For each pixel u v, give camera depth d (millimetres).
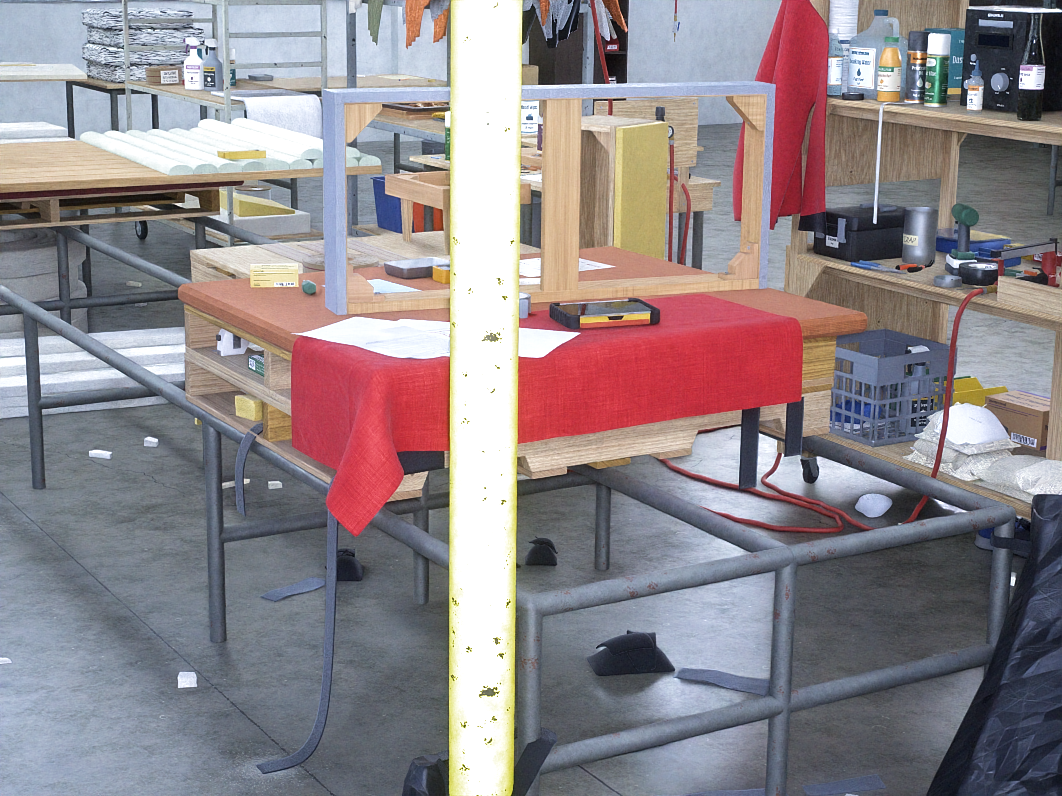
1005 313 5277
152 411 6998
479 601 3202
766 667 4644
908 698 4468
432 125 9335
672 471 6315
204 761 4080
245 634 4813
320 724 4083
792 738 4237
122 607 4991
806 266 5939
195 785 3966
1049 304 5076
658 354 4115
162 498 5941
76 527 5645
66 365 7074
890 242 5882
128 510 5815
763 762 4113
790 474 6299
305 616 4944
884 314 6262
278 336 4163
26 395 6883
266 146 7998
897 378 5794
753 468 4388
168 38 11382
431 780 3399
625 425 4100
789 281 6019
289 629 4851
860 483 6207
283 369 4254
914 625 4940
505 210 3053
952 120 5370
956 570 5371
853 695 3801
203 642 4755
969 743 3798
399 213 9757
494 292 3076
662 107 7064
